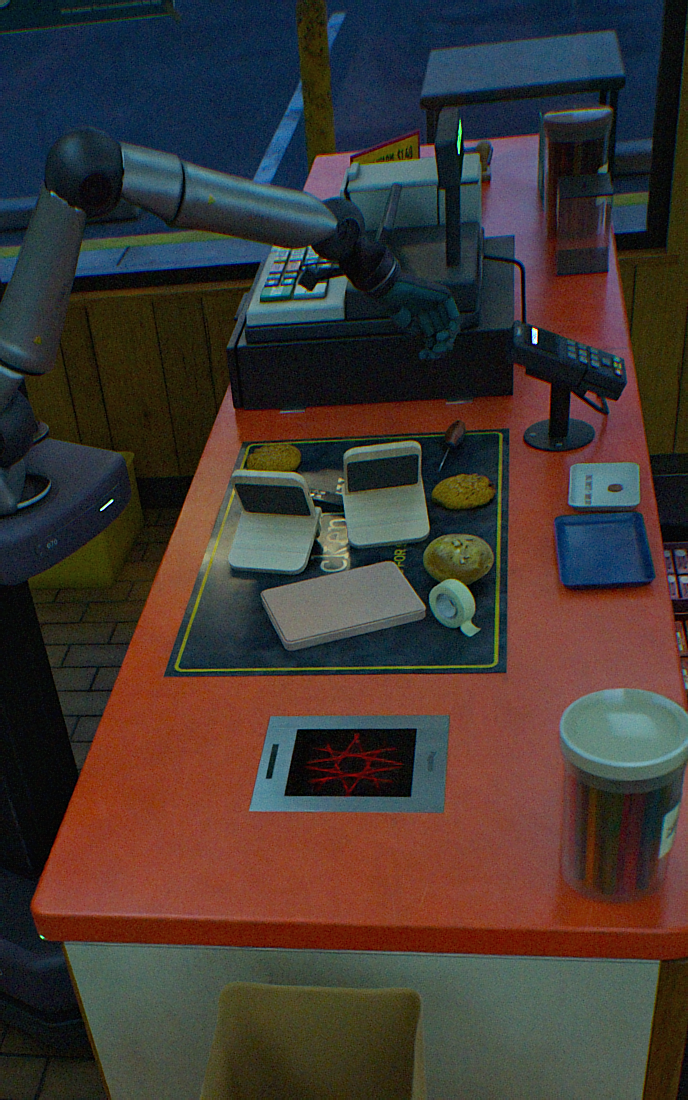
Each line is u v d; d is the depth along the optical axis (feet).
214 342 11.517
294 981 4.244
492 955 4.022
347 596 5.329
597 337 7.023
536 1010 4.146
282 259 7.018
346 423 6.640
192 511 6.153
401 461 5.581
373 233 6.999
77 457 6.315
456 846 4.214
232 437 6.693
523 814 4.285
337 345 6.594
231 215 5.388
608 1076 4.303
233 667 5.131
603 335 7.032
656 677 4.737
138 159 5.149
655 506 5.642
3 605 6.777
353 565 5.586
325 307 6.519
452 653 5.007
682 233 10.307
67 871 4.371
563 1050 4.253
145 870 4.323
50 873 4.374
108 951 4.297
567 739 3.667
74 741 10.039
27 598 6.909
